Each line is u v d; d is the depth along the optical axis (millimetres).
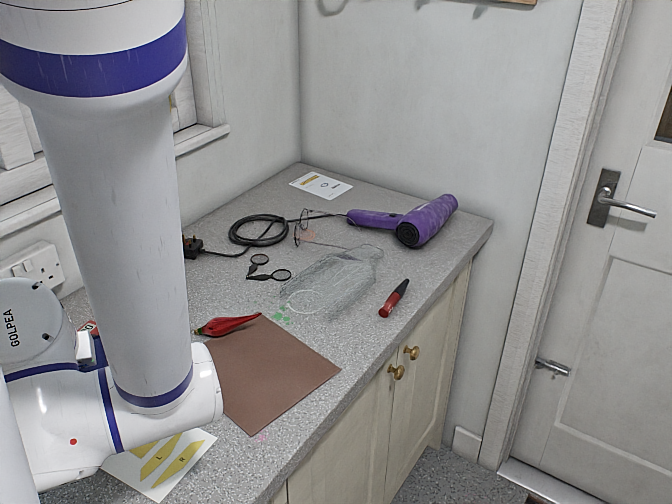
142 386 597
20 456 292
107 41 299
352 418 1177
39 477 600
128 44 307
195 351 698
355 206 1534
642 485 1723
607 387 1648
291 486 1020
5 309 639
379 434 1362
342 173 1712
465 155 1466
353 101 1576
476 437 1893
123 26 298
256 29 1433
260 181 1641
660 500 1712
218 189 1501
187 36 1325
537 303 1538
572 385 1710
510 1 1225
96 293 484
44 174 1134
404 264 1314
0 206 1123
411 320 1165
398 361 1309
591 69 1206
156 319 517
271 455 884
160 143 390
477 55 1334
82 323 1131
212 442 902
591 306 1550
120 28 298
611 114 1306
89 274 467
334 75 1572
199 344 712
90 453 639
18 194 1102
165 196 426
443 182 1537
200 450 890
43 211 1079
